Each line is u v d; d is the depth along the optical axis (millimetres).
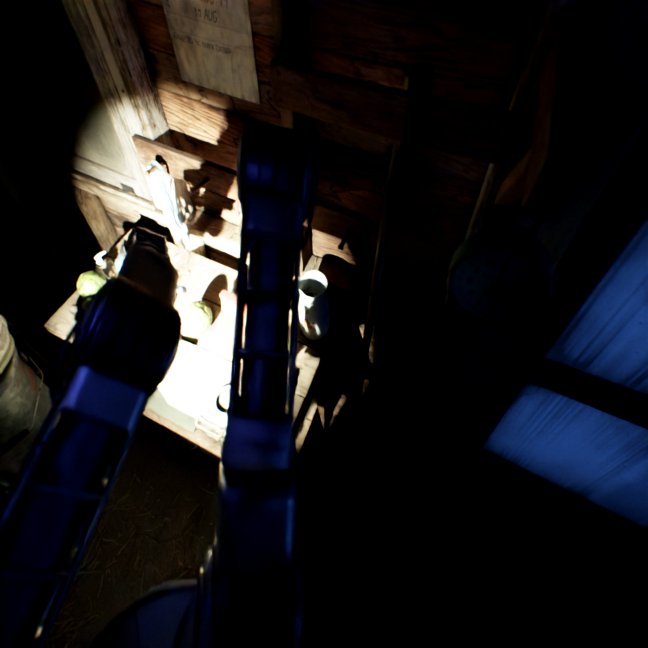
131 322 449
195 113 1269
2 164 1991
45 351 2300
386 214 1077
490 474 1711
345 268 1399
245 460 447
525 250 596
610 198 818
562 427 1337
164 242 867
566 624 1599
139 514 1814
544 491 1605
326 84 890
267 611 442
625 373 1092
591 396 1176
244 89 1125
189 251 1628
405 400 1806
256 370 481
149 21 1138
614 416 1207
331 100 908
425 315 1280
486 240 623
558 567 1696
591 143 767
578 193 831
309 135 1127
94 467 449
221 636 420
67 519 433
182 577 1682
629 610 1629
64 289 2550
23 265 2646
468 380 1363
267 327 489
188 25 1084
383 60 914
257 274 500
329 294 1554
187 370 1321
